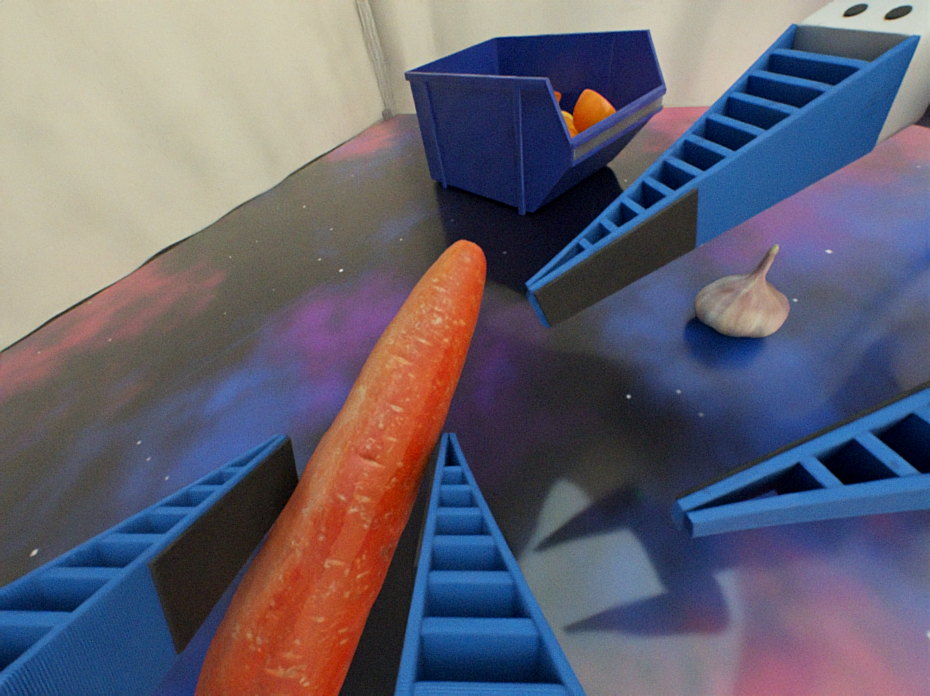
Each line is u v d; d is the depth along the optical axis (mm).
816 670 159
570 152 363
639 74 423
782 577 182
